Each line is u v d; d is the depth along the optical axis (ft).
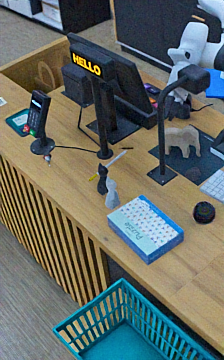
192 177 5.213
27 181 5.989
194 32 5.174
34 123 5.651
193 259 4.544
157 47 12.128
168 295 4.280
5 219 8.338
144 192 5.256
